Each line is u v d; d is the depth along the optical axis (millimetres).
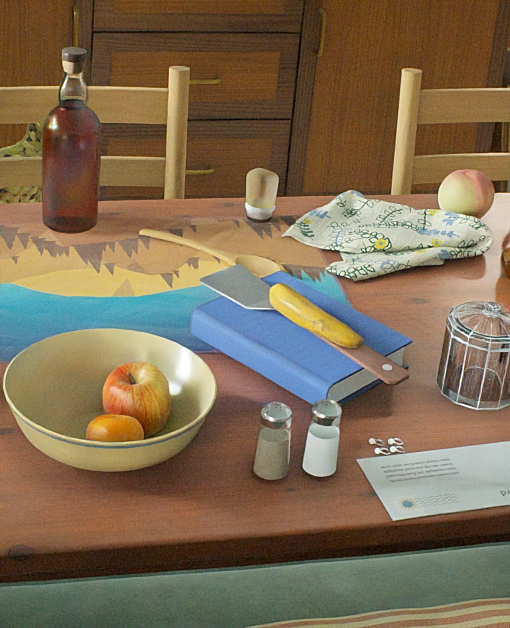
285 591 1257
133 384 1513
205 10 3199
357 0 3271
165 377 1517
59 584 1253
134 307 1784
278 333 1673
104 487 1448
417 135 3489
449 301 1870
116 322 1747
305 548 1425
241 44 3263
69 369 1573
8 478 1447
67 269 1859
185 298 1816
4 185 2232
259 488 1469
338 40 3312
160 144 3344
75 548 1360
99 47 3188
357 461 1524
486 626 1098
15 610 1204
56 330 1717
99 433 1444
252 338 1658
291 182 3477
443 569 1301
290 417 1449
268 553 1418
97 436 1445
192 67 3263
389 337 1687
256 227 2017
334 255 1962
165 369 1574
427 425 1601
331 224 2042
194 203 2075
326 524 1424
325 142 3441
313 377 1599
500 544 1367
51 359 1557
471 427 1604
